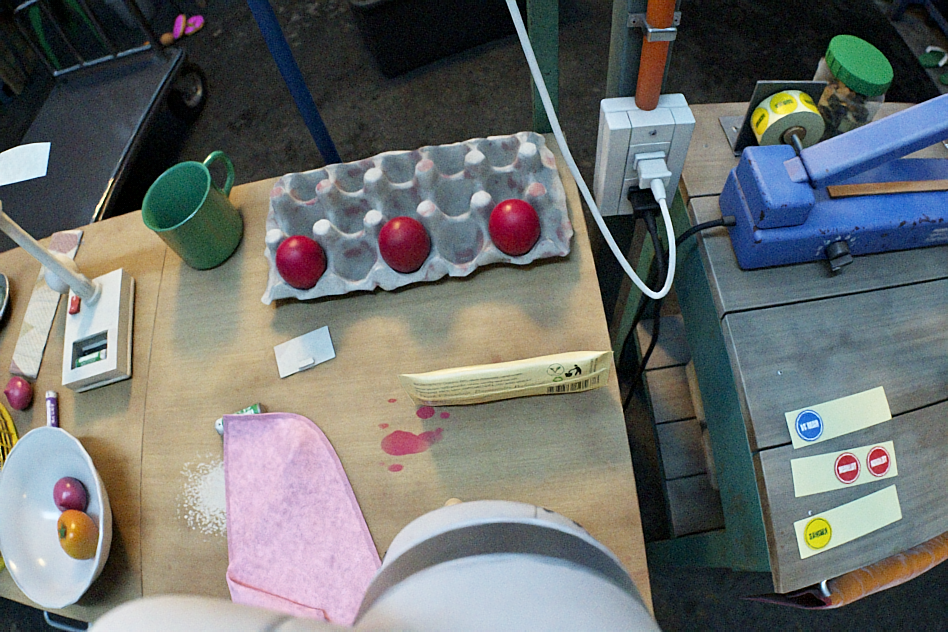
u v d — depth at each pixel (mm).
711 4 1735
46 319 552
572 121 1537
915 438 413
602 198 512
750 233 456
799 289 486
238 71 1800
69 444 434
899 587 940
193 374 508
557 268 518
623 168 473
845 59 444
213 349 517
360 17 1543
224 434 467
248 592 398
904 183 449
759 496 435
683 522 812
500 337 495
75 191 1264
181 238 496
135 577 426
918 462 404
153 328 535
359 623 108
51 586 389
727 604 998
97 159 1303
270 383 497
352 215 551
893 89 1527
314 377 496
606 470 440
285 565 421
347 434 471
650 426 1175
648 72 394
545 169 537
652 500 1109
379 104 1636
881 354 451
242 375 503
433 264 499
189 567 429
